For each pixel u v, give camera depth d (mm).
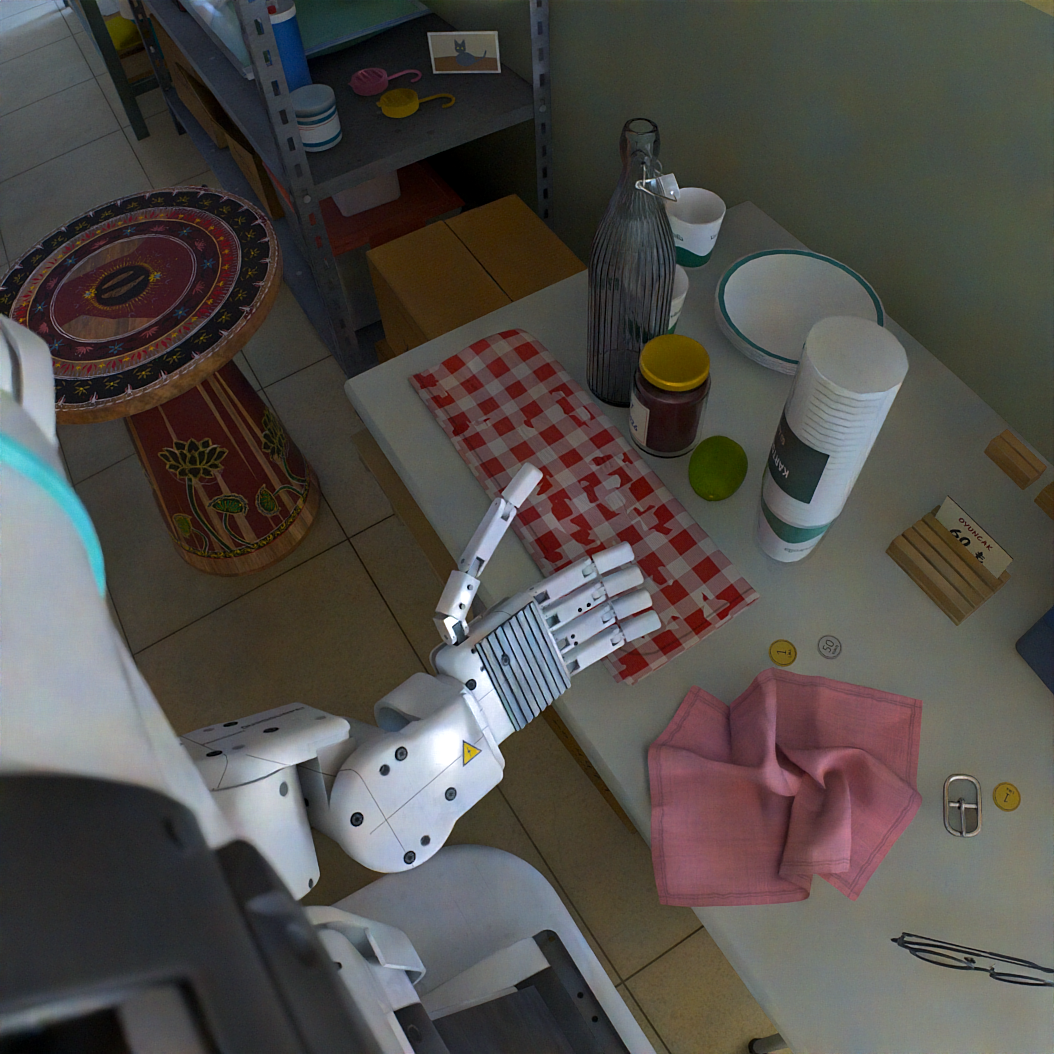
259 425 1469
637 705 723
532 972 812
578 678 738
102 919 82
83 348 1122
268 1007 98
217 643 1556
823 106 922
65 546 133
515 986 792
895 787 646
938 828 654
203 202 1286
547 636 599
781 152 1026
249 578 1628
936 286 915
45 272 1219
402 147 1370
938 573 755
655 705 723
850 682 726
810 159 988
